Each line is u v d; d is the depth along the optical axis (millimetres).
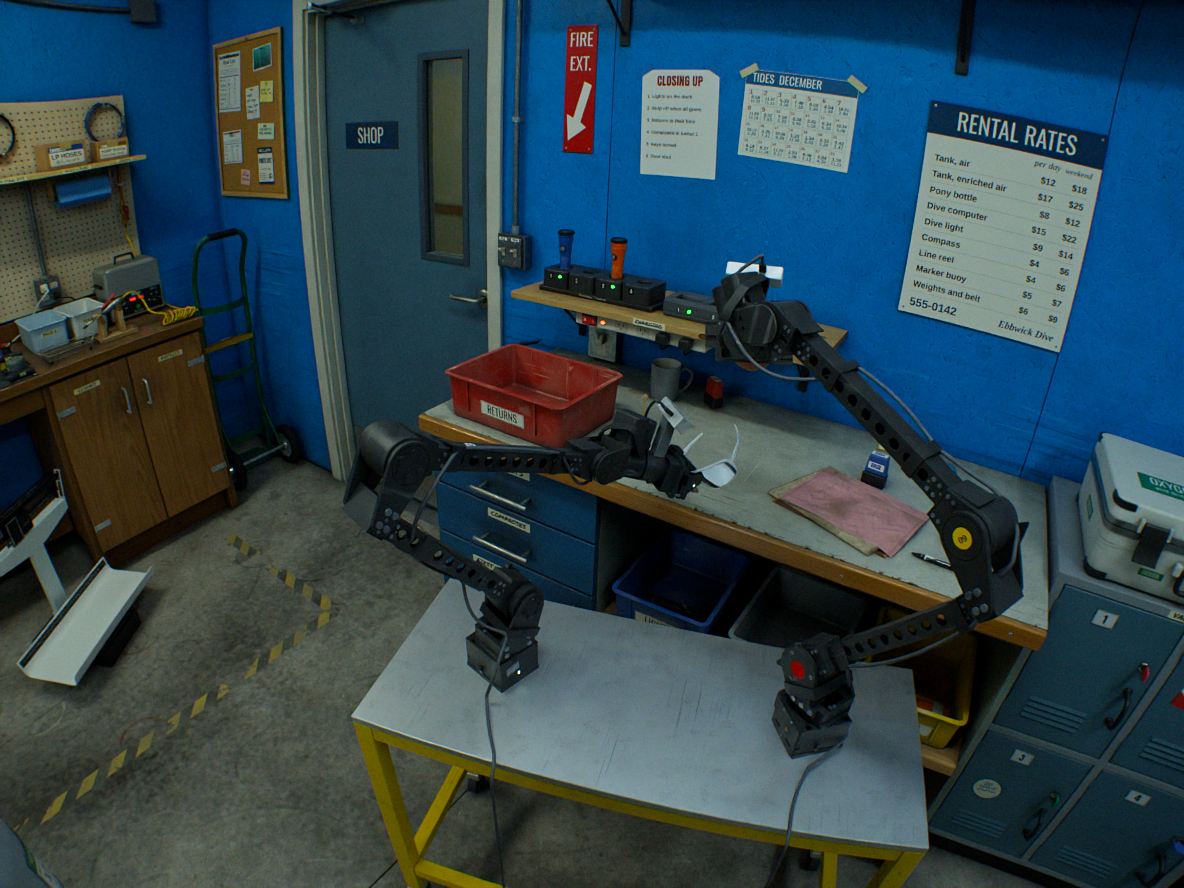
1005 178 1265
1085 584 1084
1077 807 1237
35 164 2047
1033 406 1423
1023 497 1414
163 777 1604
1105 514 1053
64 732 1664
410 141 2211
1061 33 1078
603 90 1698
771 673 1190
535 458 1018
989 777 1345
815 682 974
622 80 1658
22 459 2351
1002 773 1321
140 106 2357
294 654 2110
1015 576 724
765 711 1109
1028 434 1453
